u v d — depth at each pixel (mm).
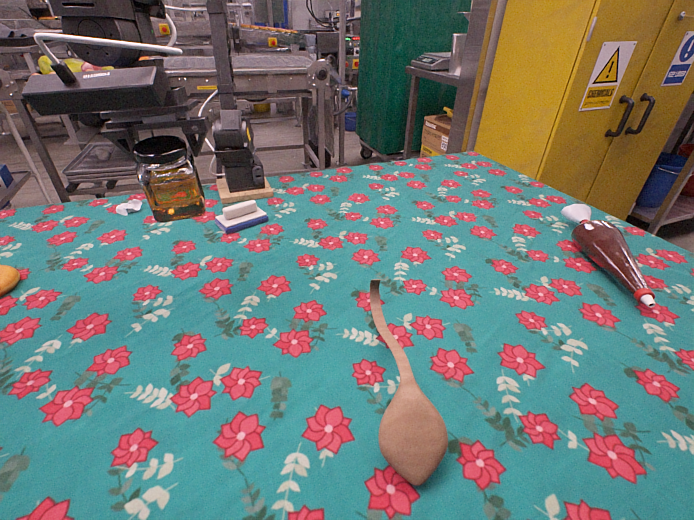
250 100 2560
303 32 4372
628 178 1851
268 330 577
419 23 2431
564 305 635
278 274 700
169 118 458
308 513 368
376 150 3012
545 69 1473
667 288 678
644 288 611
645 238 829
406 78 2589
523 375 511
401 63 2519
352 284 677
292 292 655
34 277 683
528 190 1048
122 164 2159
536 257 759
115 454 414
